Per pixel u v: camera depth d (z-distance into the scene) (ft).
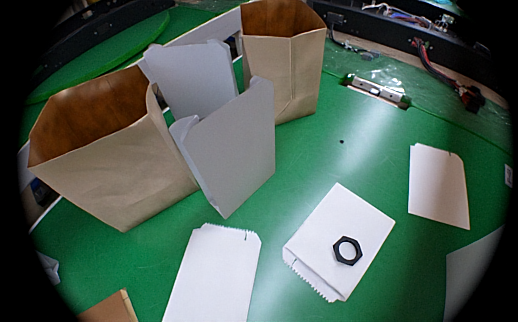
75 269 1.234
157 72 1.272
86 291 1.156
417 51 2.436
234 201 1.364
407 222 1.341
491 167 1.531
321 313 1.082
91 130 1.316
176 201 1.480
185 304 1.124
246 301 1.129
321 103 2.042
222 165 1.041
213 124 0.838
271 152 1.371
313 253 1.241
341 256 1.195
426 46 2.566
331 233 1.314
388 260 1.216
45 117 1.022
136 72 1.179
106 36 2.948
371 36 2.665
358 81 2.265
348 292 1.115
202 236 1.322
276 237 1.338
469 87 2.086
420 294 1.087
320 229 1.333
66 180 0.916
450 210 1.353
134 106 1.345
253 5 1.649
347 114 1.940
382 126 1.838
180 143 0.890
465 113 1.902
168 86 1.359
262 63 1.414
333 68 2.378
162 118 1.213
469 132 1.759
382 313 1.055
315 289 1.150
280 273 1.215
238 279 1.188
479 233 1.242
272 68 1.446
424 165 1.556
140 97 1.316
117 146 0.929
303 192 1.509
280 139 1.804
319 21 1.427
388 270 1.183
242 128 0.994
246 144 1.097
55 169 0.843
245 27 1.757
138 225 1.416
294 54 1.372
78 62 2.638
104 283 1.192
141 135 0.947
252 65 1.429
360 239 1.287
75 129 1.259
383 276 1.166
